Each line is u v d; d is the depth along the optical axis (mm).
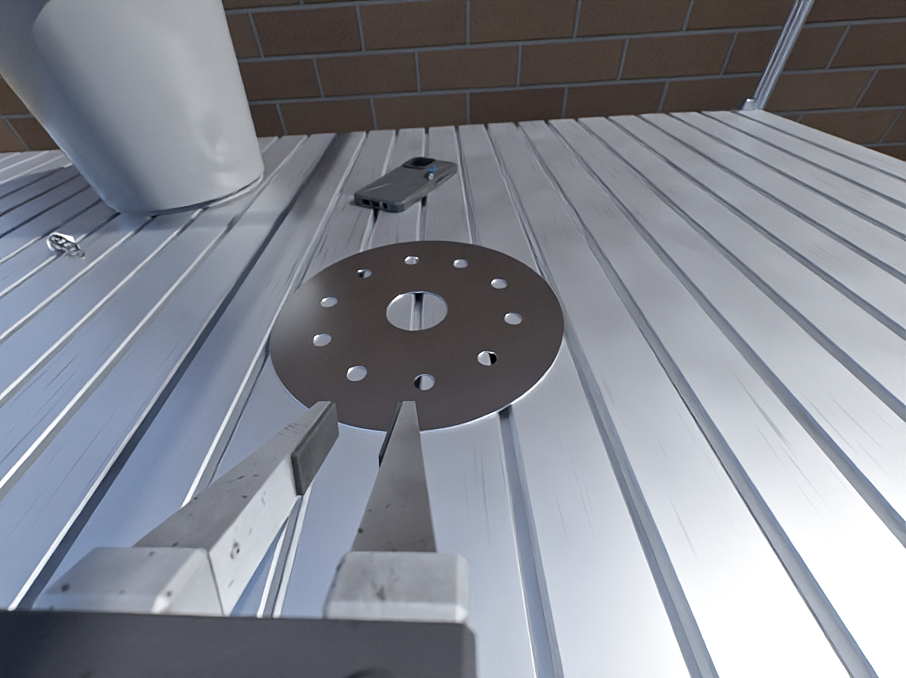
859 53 749
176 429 241
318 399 251
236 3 709
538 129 695
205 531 73
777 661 146
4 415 256
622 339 280
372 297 332
